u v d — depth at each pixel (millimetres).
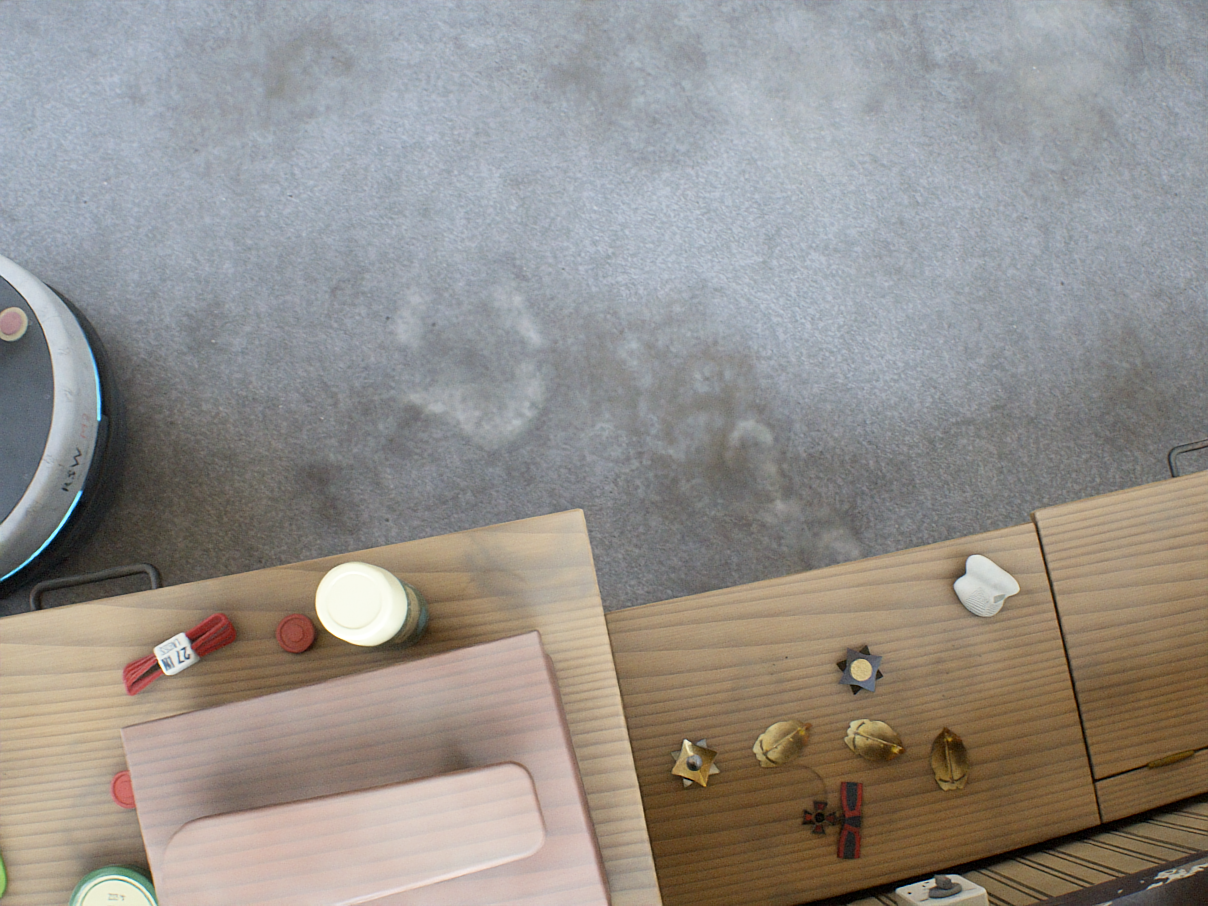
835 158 1910
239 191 1888
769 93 1933
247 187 1890
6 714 899
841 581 1299
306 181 1892
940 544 1309
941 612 1293
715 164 1904
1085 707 1272
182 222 1876
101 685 906
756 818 1246
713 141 1913
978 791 1253
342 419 1812
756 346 1842
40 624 915
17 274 1584
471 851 705
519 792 713
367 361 1831
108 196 1886
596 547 1776
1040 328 1854
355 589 757
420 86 1929
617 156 1905
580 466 1801
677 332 1845
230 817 707
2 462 1528
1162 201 1905
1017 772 1257
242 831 705
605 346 1839
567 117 1919
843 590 1297
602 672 914
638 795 896
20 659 908
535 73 1935
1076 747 1263
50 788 888
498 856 704
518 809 710
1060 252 1882
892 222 1888
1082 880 1080
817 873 1234
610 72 1937
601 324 1847
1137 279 1875
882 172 1906
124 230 1873
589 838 755
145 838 749
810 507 1791
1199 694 1275
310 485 1790
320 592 756
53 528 1589
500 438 1808
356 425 1810
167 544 1768
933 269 1872
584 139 1910
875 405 1825
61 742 895
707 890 1229
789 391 1828
